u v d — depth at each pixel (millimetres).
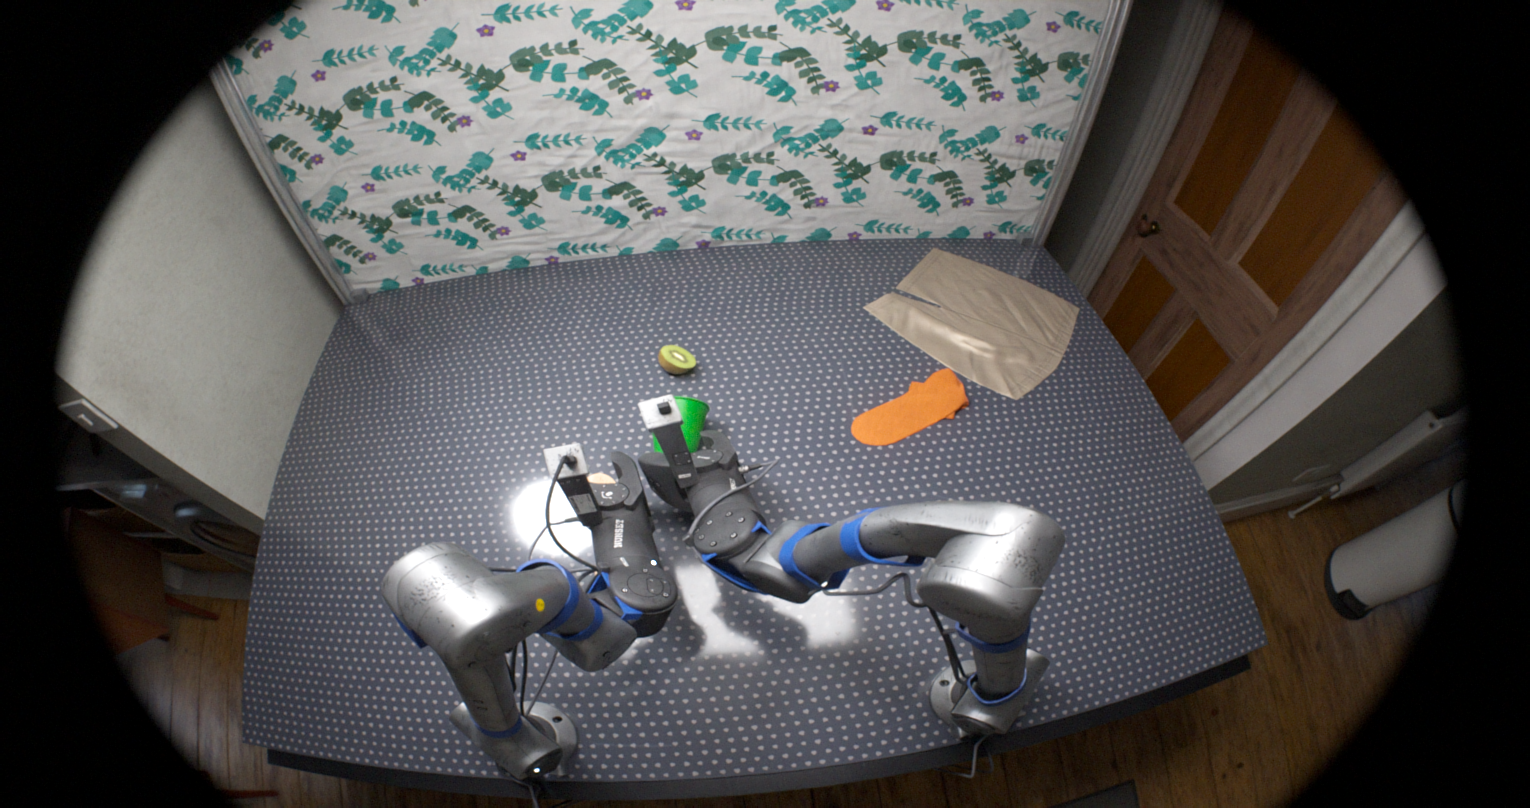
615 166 954
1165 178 1323
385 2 538
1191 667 634
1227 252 1183
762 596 733
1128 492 818
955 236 1206
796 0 673
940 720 623
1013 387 943
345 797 1129
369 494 814
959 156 999
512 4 608
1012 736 604
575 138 882
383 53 626
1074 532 780
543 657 673
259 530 934
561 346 1001
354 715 594
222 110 658
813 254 1158
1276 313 1070
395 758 563
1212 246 1232
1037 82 827
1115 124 1380
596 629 462
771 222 1131
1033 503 811
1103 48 718
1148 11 993
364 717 594
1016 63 789
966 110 895
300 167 780
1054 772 1244
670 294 1081
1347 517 1683
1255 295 1125
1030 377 957
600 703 639
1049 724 610
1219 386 1326
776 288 1090
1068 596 719
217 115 649
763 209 1097
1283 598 1506
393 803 1145
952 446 873
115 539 1071
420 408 919
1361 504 1715
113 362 529
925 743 605
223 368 805
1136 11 1034
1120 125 1360
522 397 932
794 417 906
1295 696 1270
